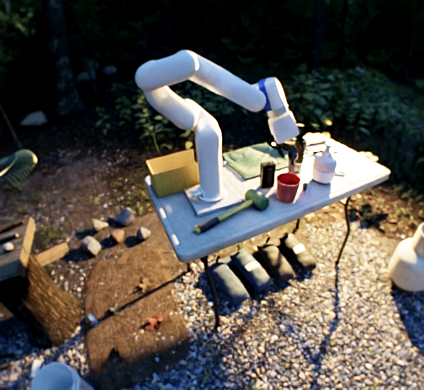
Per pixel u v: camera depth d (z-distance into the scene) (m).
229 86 0.755
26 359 1.135
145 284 1.591
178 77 0.696
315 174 1.131
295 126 0.907
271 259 1.641
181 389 1.059
